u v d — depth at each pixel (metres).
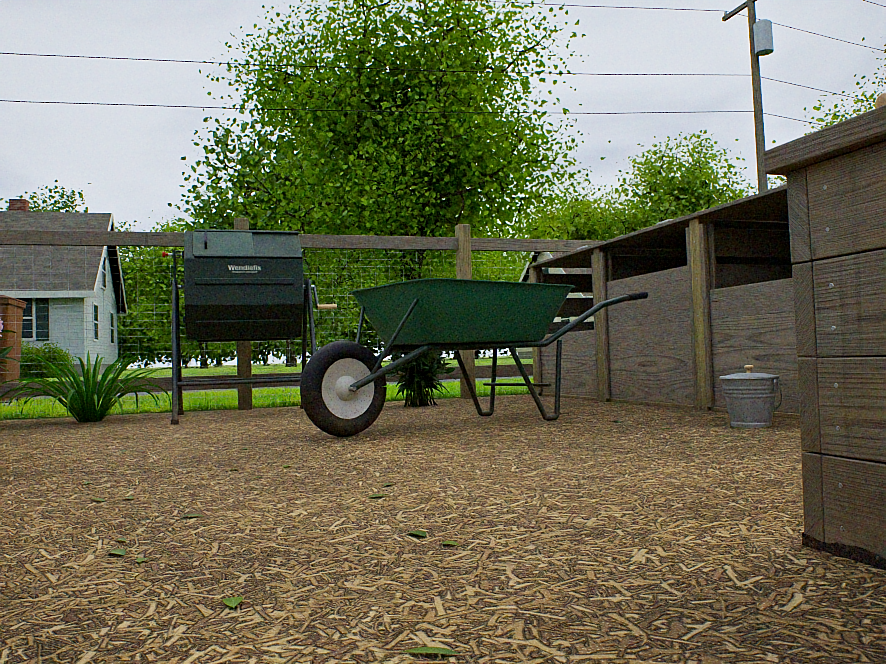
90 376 4.079
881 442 0.913
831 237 0.983
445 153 20.392
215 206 34.117
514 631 0.762
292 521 1.328
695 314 3.411
